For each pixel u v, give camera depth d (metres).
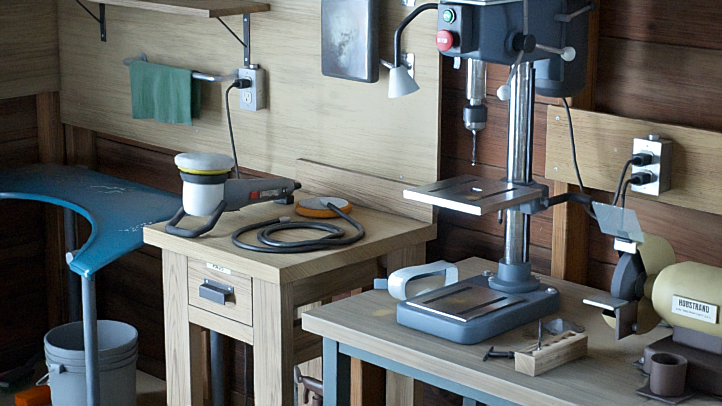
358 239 3.109
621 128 2.849
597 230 3.070
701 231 2.887
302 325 2.832
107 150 4.300
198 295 3.167
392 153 3.319
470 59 2.644
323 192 3.482
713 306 2.403
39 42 4.152
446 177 3.351
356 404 3.585
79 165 4.153
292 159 3.568
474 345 2.647
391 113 3.298
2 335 4.361
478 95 2.657
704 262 2.896
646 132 2.809
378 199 3.352
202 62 3.749
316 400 3.309
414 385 3.352
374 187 3.354
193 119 3.819
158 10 3.518
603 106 3.000
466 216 3.329
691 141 2.741
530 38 2.616
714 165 2.715
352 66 3.253
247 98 3.586
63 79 4.218
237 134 3.701
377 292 2.951
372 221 3.267
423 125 3.234
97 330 3.775
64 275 4.384
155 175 4.152
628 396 2.410
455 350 2.621
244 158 3.699
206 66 3.740
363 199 3.388
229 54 3.666
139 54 3.928
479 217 3.301
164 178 4.124
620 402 2.384
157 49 3.874
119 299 4.402
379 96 3.316
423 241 3.233
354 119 3.387
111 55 4.028
